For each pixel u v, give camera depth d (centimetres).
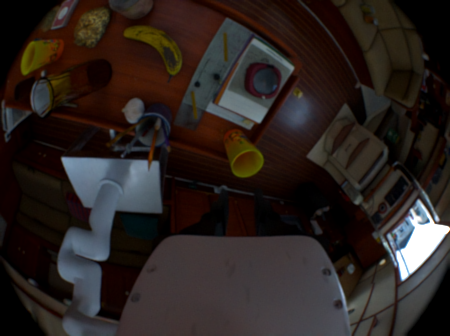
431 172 50.0
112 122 30.0
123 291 79.9
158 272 5.5
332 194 269.8
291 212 204.3
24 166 40.7
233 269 5.6
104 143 99.2
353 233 244.3
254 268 5.6
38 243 44.6
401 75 44.6
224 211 12.3
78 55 14.9
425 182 60.2
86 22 8.3
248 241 7.6
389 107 107.9
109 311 57.5
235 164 39.9
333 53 82.9
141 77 26.3
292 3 51.6
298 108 120.9
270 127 129.7
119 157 45.2
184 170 141.0
